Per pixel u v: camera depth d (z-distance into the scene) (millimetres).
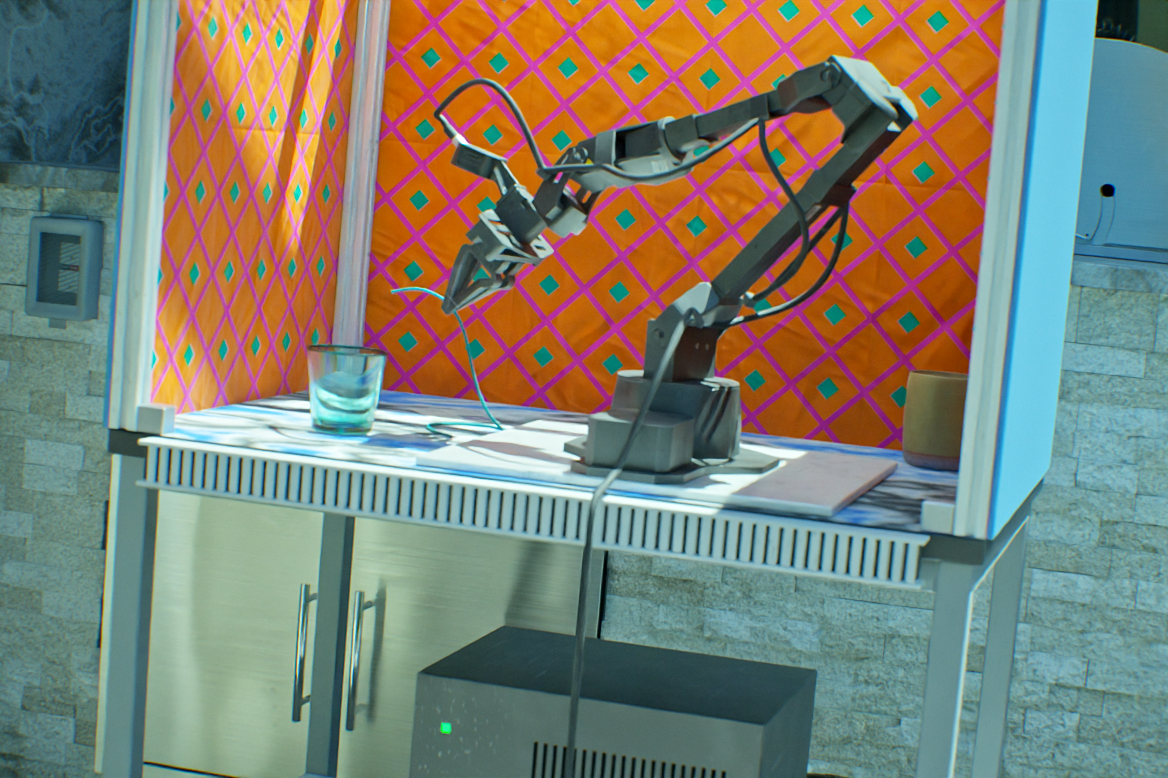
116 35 3720
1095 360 2992
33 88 3483
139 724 2324
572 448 2313
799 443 2656
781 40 2670
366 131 2785
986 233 2030
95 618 3409
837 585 3110
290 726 3324
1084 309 2992
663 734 2248
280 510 3301
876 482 2345
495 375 2796
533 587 3208
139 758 2332
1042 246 2207
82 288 3313
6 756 3472
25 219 3387
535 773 2287
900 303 2657
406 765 3281
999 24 2601
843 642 3102
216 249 2473
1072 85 2351
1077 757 3029
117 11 3713
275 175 2600
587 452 2177
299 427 2413
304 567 3298
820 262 2678
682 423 2192
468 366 2805
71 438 3392
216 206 2461
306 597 3252
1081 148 2559
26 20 3437
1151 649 2998
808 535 2068
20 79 3442
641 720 2253
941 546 2063
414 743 2319
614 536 2115
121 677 2307
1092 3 2500
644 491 2146
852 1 2644
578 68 2738
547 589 3203
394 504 2169
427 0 2782
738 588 3142
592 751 2269
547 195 2360
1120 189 3303
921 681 3090
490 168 2392
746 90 2686
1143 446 2977
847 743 3117
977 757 2633
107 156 3740
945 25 2618
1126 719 3021
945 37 2619
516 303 2782
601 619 3204
